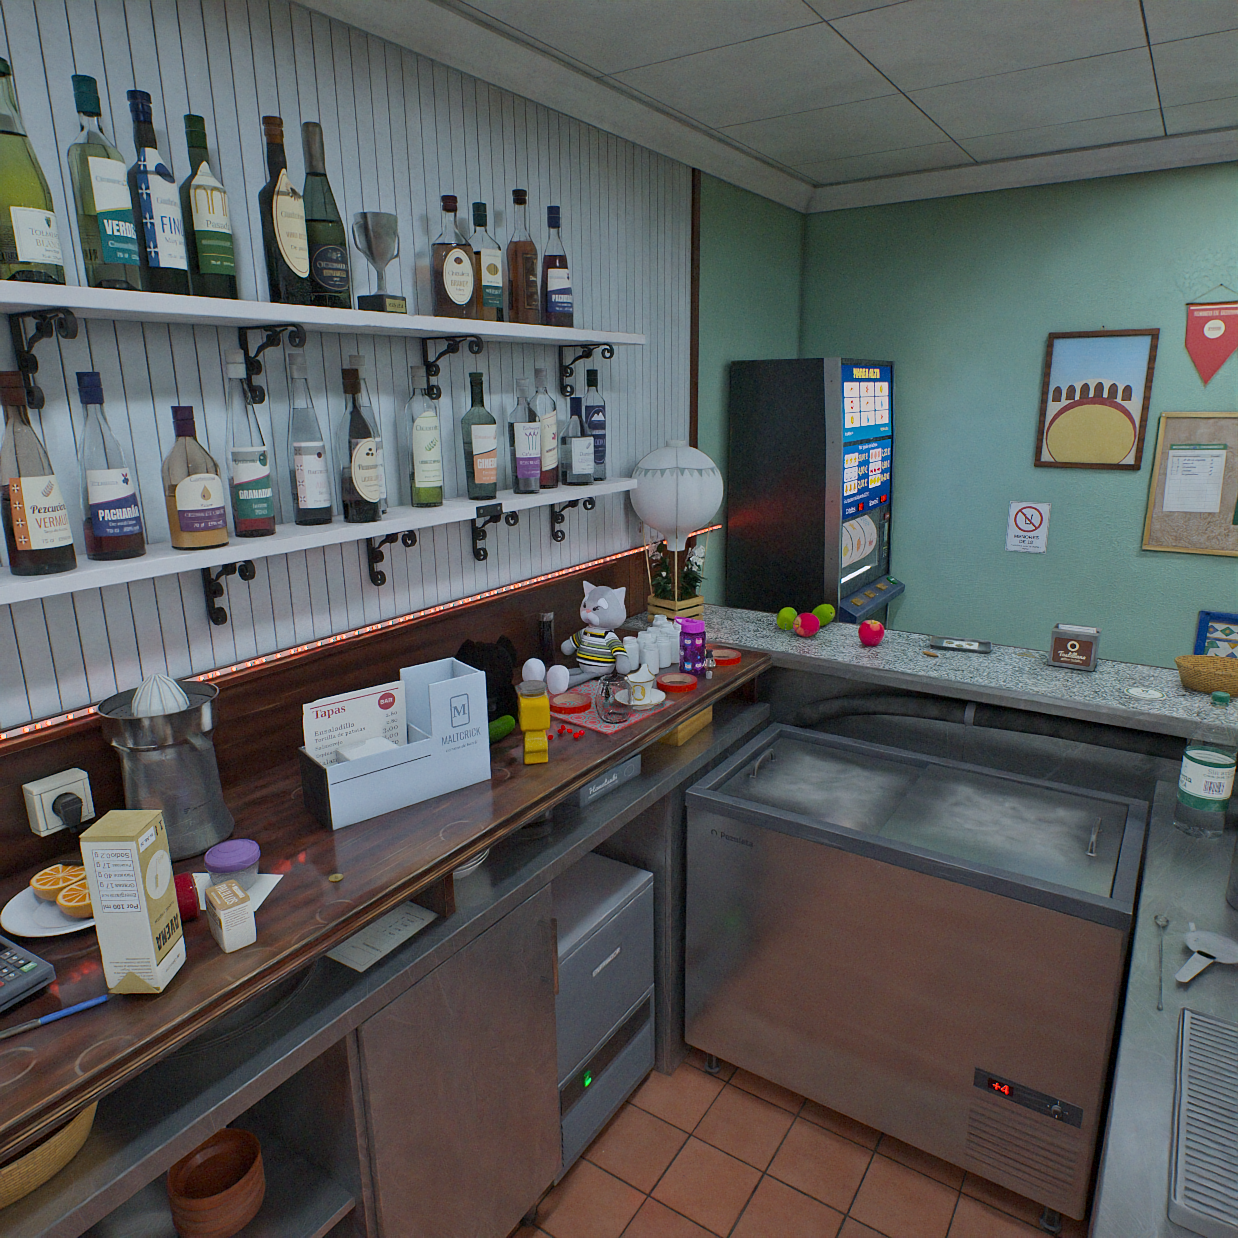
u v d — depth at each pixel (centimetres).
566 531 255.9
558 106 226.2
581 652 232.6
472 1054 158.5
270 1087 120.7
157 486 153.4
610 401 265.9
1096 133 285.2
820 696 257.5
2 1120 92.7
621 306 264.1
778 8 188.3
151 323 148.8
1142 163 297.7
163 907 110.8
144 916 107.3
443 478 211.6
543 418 226.0
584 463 236.0
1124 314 311.6
